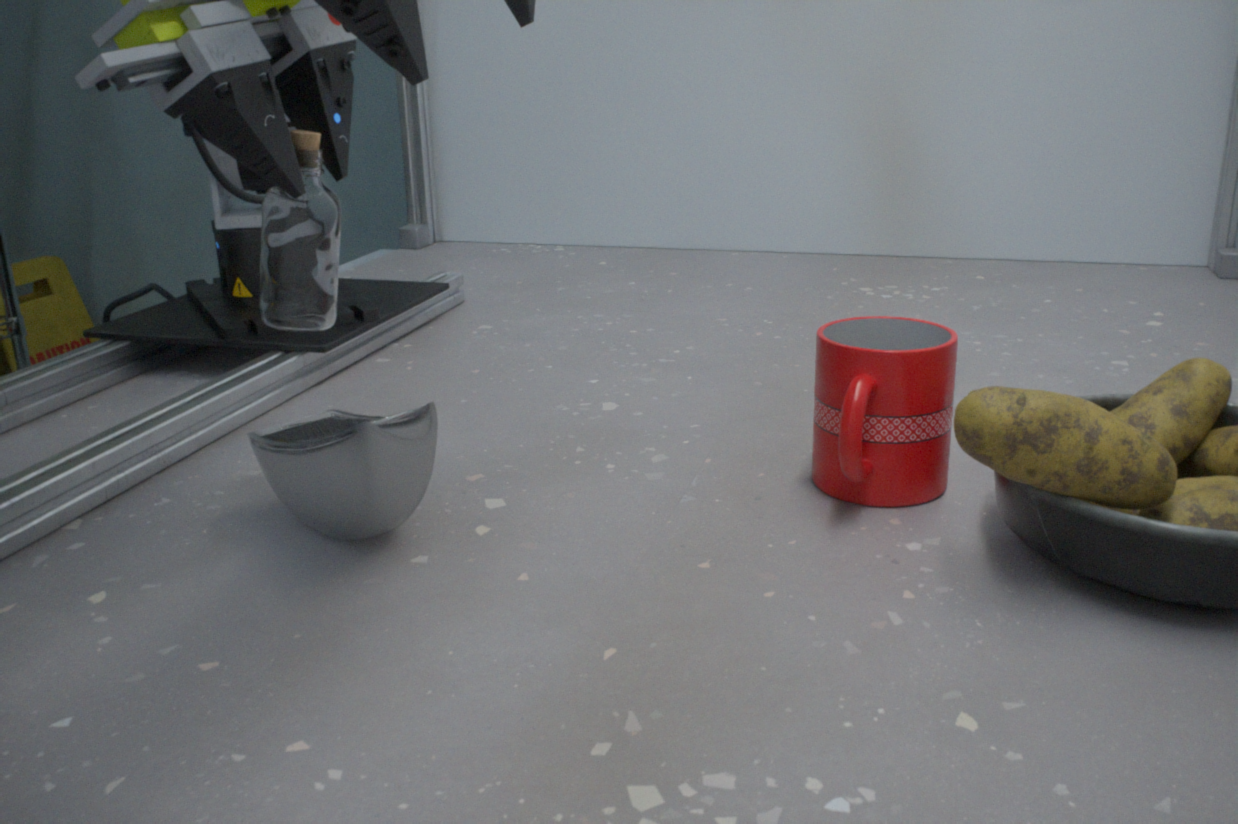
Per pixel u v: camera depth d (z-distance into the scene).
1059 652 0.509
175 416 0.754
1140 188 1.239
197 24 0.521
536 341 1.023
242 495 0.703
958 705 0.472
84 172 2.414
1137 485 0.519
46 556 0.628
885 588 0.570
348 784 0.433
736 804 0.417
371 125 2.161
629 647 0.522
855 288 1.188
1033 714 0.465
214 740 0.462
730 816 0.411
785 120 1.326
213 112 0.536
